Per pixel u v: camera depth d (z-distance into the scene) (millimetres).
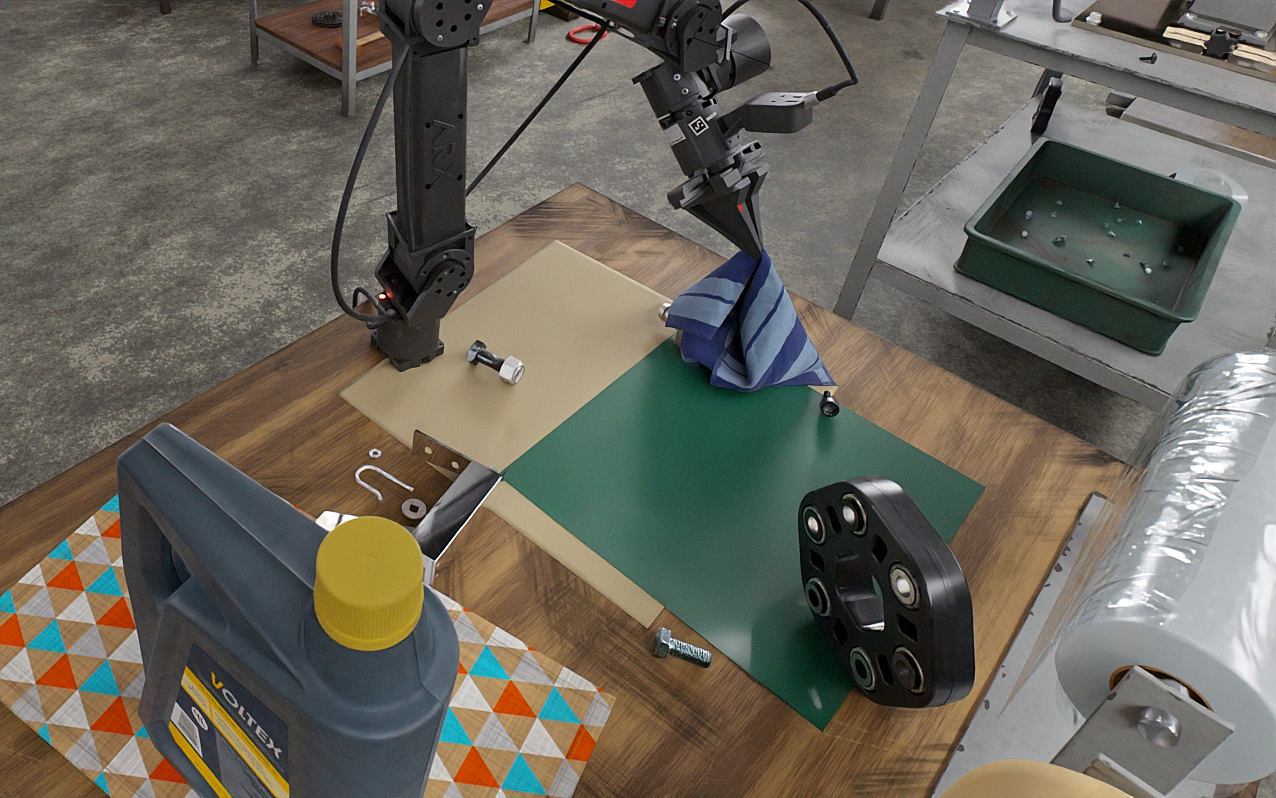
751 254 879
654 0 785
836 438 843
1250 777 462
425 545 697
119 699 621
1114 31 1650
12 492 1733
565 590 706
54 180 2613
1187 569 498
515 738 610
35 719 608
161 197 2564
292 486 777
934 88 1794
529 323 959
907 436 850
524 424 844
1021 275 1888
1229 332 1849
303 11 3276
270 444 813
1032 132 2519
